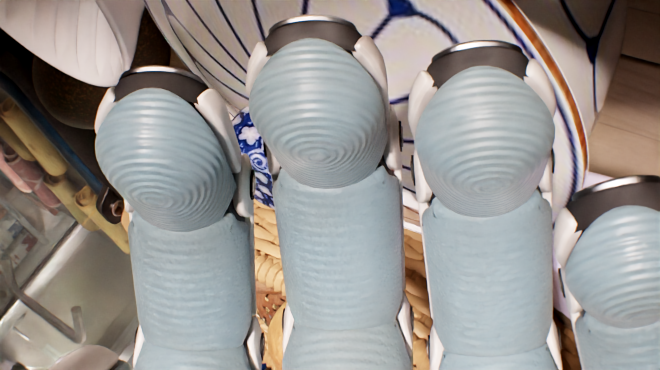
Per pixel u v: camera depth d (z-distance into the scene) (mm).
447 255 88
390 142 91
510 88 65
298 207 93
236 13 161
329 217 92
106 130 76
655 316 62
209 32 176
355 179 88
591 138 259
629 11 204
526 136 66
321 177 85
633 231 59
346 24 75
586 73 147
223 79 191
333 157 77
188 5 177
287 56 73
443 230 86
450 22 133
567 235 63
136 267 97
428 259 92
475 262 86
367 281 97
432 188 81
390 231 96
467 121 66
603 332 76
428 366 352
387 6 137
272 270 392
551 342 96
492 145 66
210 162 77
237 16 162
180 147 75
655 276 58
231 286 97
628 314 61
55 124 560
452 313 92
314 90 72
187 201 80
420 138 70
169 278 94
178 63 428
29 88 531
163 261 93
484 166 67
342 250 94
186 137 75
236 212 95
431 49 139
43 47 270
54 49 269
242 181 93
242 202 94
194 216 86
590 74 148
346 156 78
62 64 267
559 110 136
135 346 106
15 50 513
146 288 97
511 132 65
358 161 82
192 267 93
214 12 168
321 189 90
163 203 79
